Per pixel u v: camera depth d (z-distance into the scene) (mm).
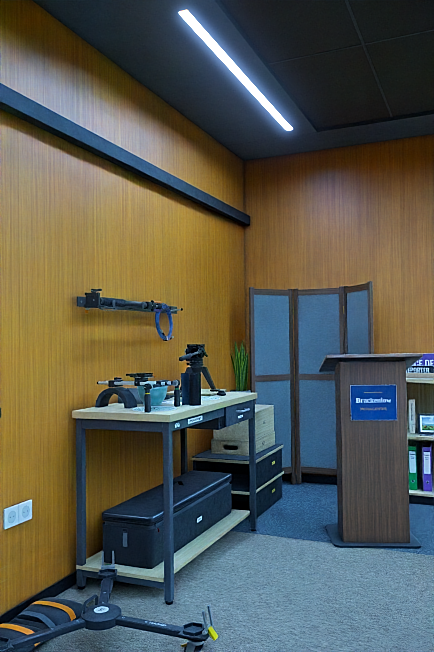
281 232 5266
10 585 2650
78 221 3149
